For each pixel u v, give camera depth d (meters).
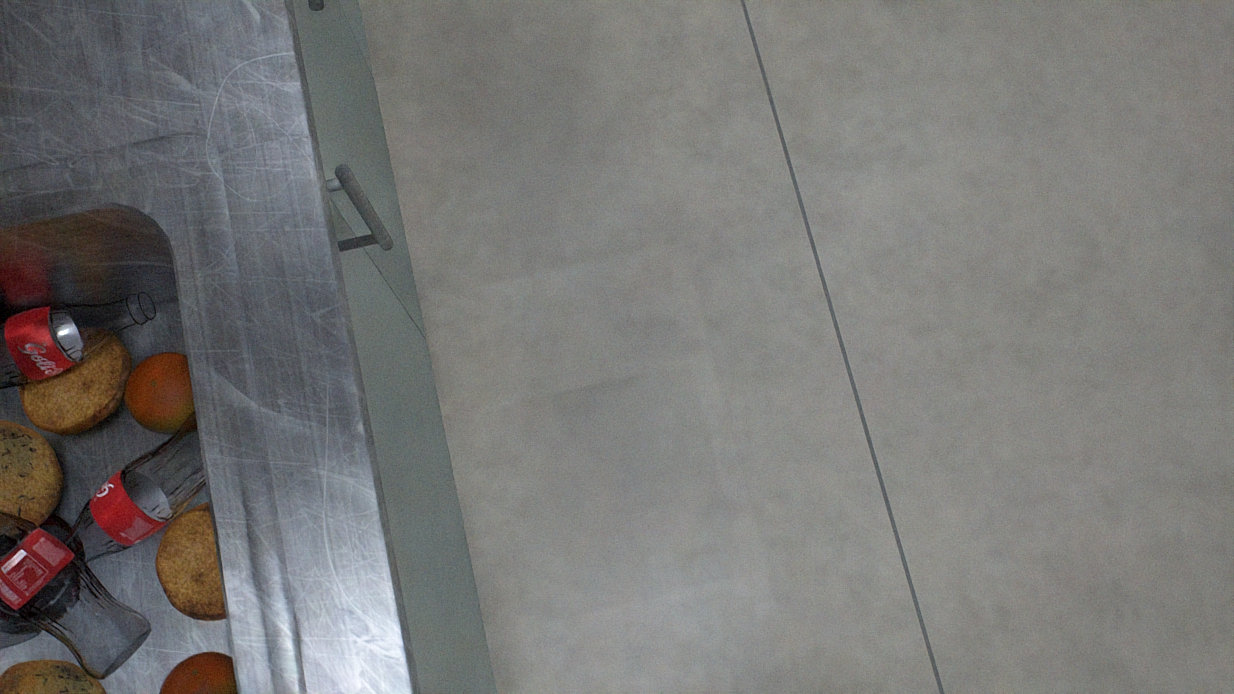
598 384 1.575
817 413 1.567
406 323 1.320
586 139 1.661
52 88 0.754
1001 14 1.712
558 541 1.525
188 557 0.835
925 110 1.675
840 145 1.661
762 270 1.615
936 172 1.652
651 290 1.608
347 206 1.074
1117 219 1.636
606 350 1.587
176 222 0.730
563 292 1.606
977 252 1.623
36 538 0.782
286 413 0.703
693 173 1.650
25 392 0.863
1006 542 1.527
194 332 0.713
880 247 1.624
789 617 1.503
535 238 1.625
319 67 1.096
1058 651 1.494
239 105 0.752
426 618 0.991
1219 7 1.716
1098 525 1.533
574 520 1.531
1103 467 1.552
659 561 1.519
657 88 1.681
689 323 1.597
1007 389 1.576
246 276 0.724
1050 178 1.650
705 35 1.702
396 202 1.506
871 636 1.498
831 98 1.678
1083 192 1.645
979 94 1.681
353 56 1.395
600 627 1.499
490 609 1.503
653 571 1.516
